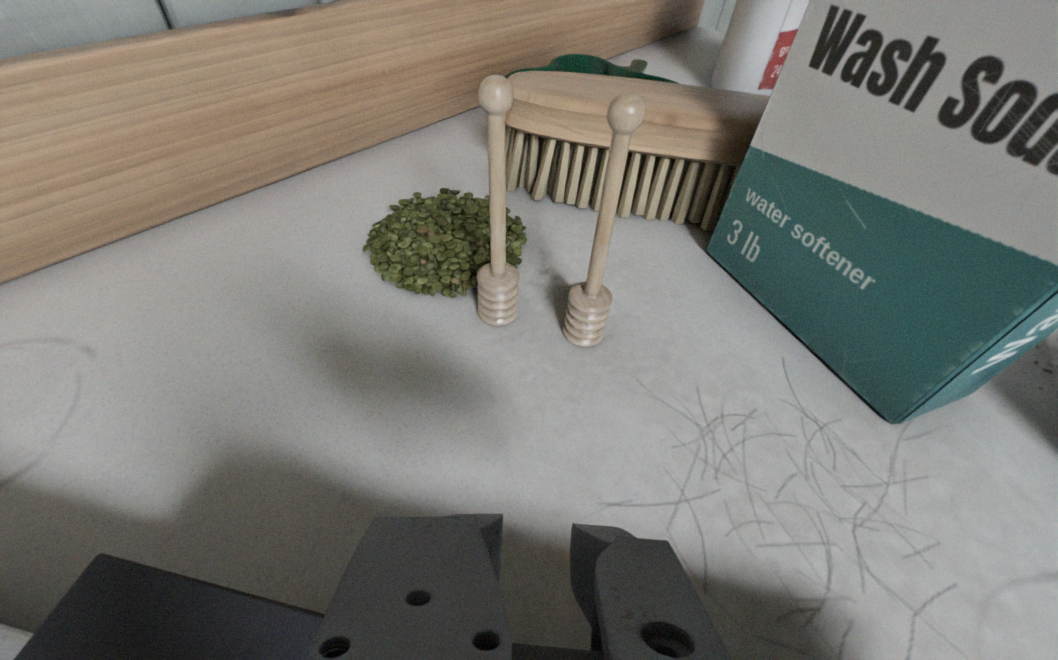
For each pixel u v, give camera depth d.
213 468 0.175
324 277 0.251
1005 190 0.144
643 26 0.523
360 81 0.319
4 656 0.101
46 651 0.097
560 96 0.263
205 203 0.287
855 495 0.177
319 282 0.248
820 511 0.172
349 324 0.228
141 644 0.099
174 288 0.241
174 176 0.268
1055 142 0.132
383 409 0.195
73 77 0.217
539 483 0.176
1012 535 0.168
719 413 0.200
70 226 0.245
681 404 0.202
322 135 0.319
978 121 0.146
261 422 0.189
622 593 0.051
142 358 0.209
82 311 0.228
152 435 0.184
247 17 0.262
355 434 0.187
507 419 0.194
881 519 0.171
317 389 0.201
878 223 0.181
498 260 0.207
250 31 0.258
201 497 0.168
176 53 0.240
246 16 0.264
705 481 0.178
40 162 0.224
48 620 0.101
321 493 0.170
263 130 0.290
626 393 0.205
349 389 0.202
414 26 0.326
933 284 0.169
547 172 0.293
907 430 0.197
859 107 0.177
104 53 0.221
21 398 0.193
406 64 0.337
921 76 0.157
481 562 0.050
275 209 0.293
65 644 0.098
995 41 0.138
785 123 0.207
